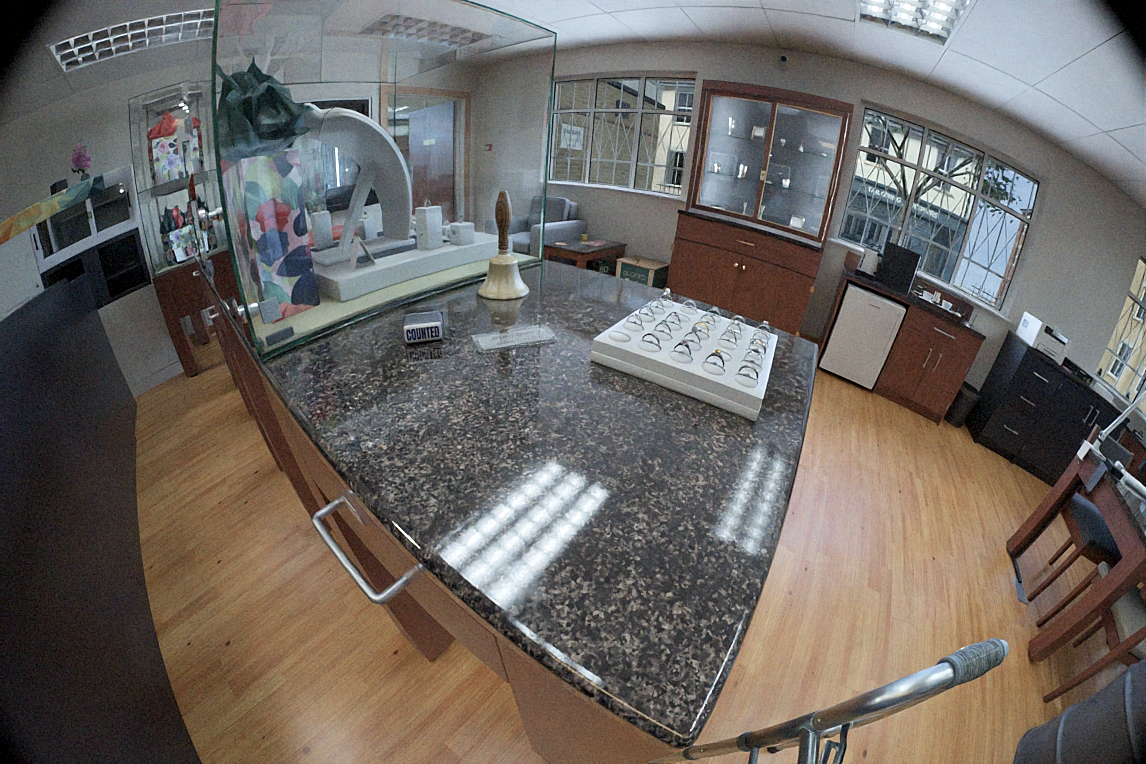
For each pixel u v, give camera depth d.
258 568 0.986
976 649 0.210
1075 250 1.069
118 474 0.917
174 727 0.423
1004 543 1.185
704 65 2.290
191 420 1.541
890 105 1.637
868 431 1.973
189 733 0.464
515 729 0.758
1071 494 0.792
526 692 0.245
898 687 0.220
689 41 2.217
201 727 0.499
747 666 0.913
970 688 0.672
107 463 0.839
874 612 1.017
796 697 0.813
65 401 0.593
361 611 0.963
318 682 0.749
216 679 0.635
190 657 0.648
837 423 2.016
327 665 0.798
